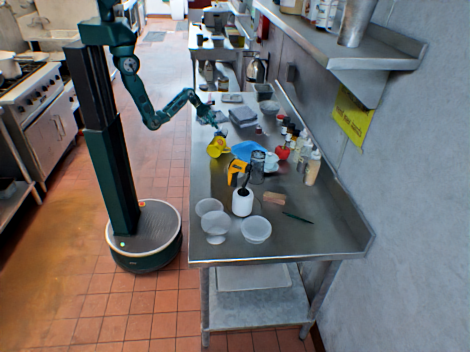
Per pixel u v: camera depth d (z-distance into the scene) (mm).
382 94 978
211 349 1614
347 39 861
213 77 4403
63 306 1780
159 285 1916
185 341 1643
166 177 2840
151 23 8984
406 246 880
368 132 1067
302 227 1181
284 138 1755
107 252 2111
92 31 1162
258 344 1643
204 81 4252
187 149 3255
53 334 1648
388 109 949
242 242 1110
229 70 4697
